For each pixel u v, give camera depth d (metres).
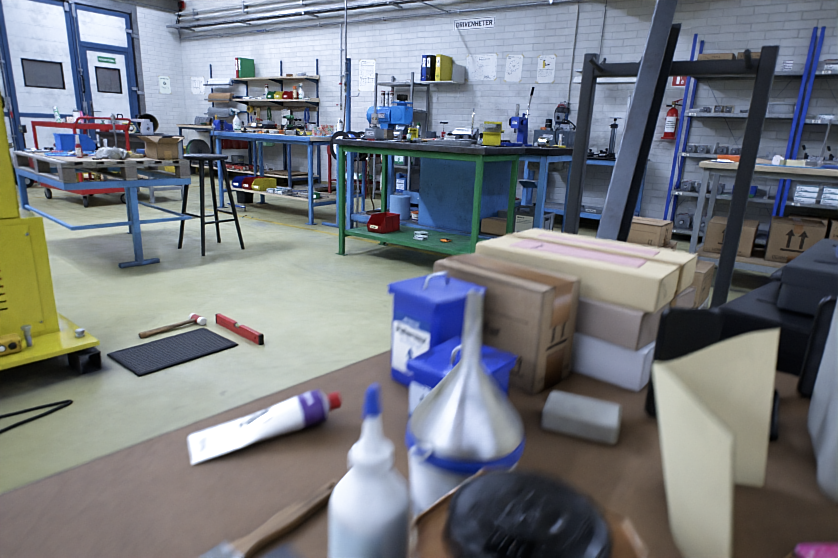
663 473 0.583
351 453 0.362
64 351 2.051
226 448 0.583
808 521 0.518
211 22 9.090
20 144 8.384
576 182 1.774
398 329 0.737
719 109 5.065
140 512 0.493
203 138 10.359
